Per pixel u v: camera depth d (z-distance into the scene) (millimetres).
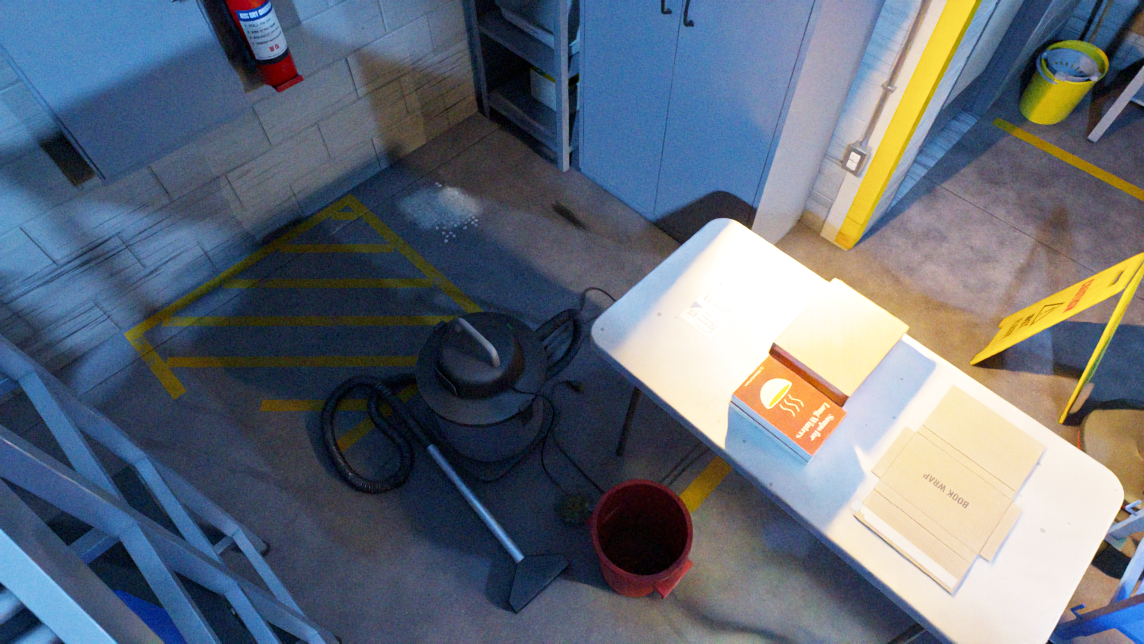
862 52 2319
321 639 1893
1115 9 3549
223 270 2883
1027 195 3171
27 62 1832
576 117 3258
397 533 2284
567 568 2227
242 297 2808
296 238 2984
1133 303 2837
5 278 2272
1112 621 1807
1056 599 1486
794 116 2206
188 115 2231
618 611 2157
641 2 2307
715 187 2599
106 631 706
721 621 2144
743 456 1661
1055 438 1696
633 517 2210
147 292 2691
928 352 1829
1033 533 1565
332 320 2749
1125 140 3385
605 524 2125
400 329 2730
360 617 2139
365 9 2652
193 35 2097
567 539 2279
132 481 1559
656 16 2297
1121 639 2127
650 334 1852
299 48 2549
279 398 2555
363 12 2654
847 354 1757
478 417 2053
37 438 2458
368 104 2933
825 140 2608
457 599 2171
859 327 1803
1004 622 1459
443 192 3144
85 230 2371
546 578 2172
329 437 2428
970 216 3096
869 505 1594
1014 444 1682
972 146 3350
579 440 2475
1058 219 3091
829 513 1586
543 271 2898
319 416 2517
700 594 2187
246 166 2680
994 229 3054
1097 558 2263
